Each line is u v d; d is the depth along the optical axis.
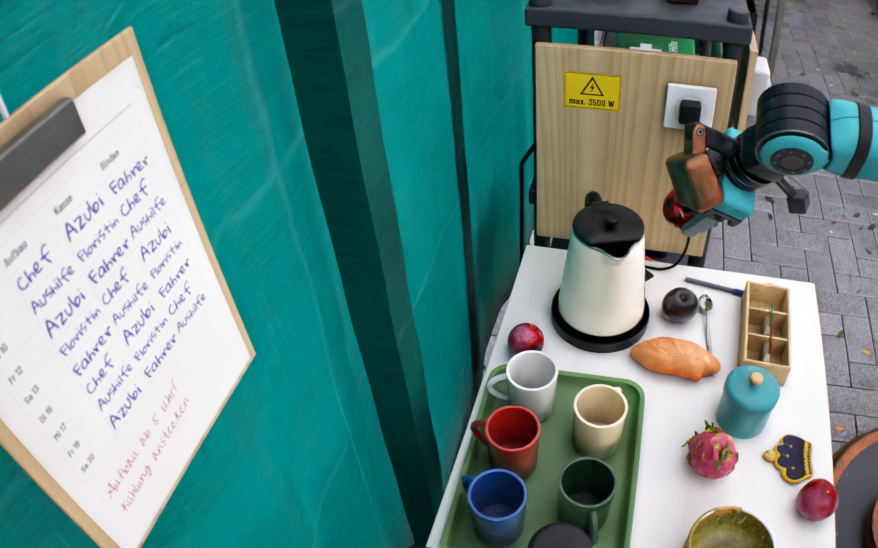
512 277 2.263
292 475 0.838
